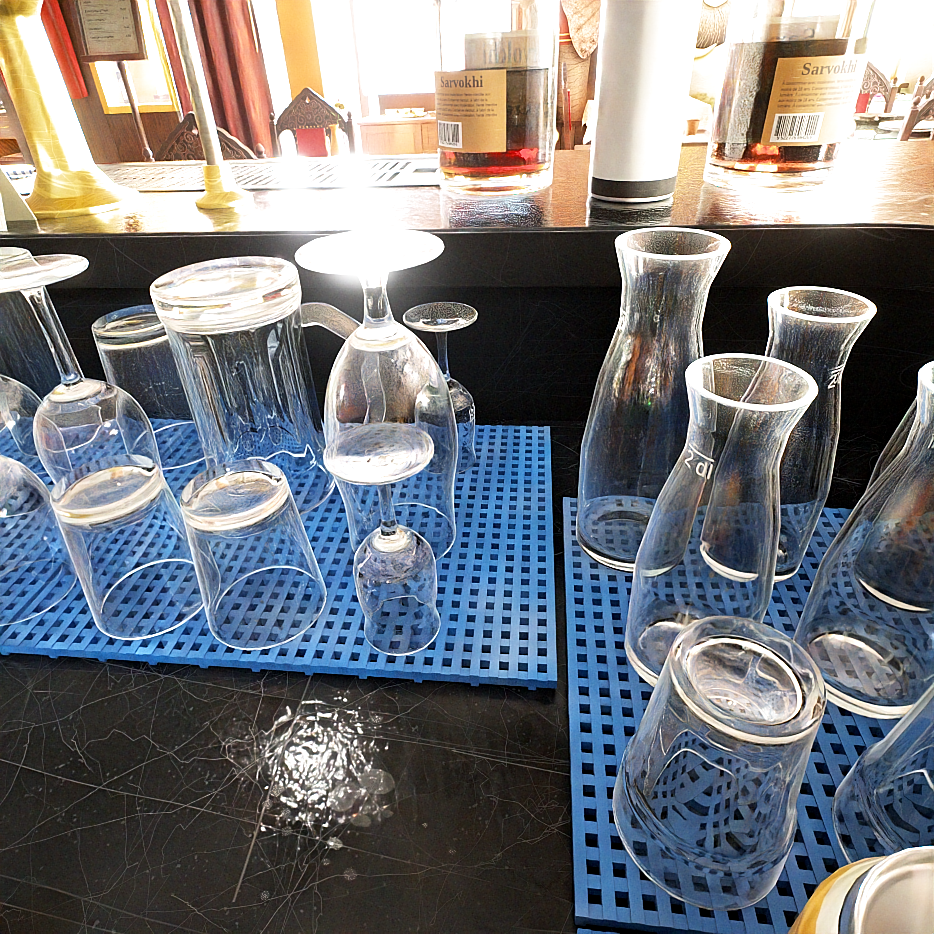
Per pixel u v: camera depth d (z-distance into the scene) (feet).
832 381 0.945
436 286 1.472
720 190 1.621
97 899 0.783
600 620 1.088
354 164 2.233
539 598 1.159
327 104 10.019
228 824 0.853
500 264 1.426
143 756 0.941
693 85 15.895
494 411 1.731
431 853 0.812
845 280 1.360
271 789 0.891
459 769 0.904
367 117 16.671
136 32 10.961
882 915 0.350
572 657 1.023
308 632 1.092
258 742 0.952
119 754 0.945
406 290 1.564
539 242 1.388
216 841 0.835
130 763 0.932
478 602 1.132
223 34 11.506
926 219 1.307
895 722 0.908
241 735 0.963
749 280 1.383
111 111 12.222
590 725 0.930
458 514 1.344
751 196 1.550
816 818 0.816
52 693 1.041
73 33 11.561
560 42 15.706
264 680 1.045
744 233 1.330
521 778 0.889
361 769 0.910
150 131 12.372
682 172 1.847
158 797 0.888
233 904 0.773
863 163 1.849
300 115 10.149
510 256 1.413
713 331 1.533
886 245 1.307
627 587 1.150
